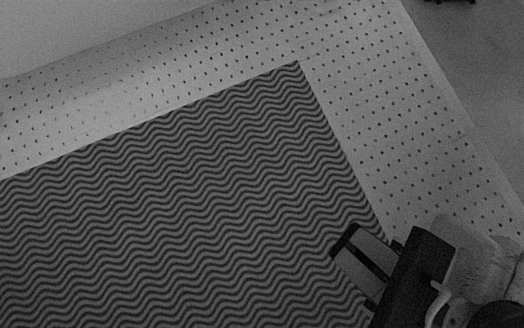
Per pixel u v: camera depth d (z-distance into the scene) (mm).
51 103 791
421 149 793
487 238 406
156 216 738
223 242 730
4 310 686
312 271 722
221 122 792
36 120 781
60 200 740
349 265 481
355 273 477
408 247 409
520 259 386
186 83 813
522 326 327
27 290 696
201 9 861
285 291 711
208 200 750
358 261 479
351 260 482
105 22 649
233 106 802
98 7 544
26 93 795
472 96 1673
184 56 841
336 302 710
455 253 421
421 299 380
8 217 728
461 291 396
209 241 730
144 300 699
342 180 769
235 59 832
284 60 835
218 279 713
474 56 1725
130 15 671
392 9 878
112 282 705
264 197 755
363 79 830
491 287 384
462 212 762
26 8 434
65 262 711
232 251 727
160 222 736
